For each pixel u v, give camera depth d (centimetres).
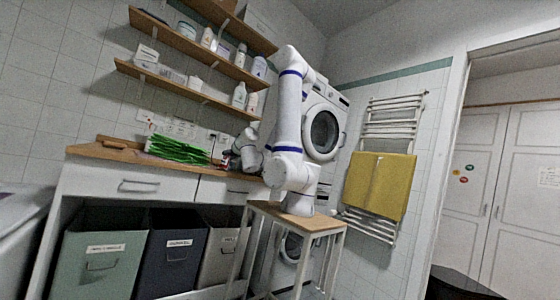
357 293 142.3
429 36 140.4
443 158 118.2
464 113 238.4
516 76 212.0
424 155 127.3
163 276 103.0
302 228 77.3
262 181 125.5
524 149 195.6
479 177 216.6
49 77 100.6
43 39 98.0
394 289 124.9
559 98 185.0
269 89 180.6
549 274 170.1
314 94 146.1
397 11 164.6
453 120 119.3
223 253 119.9
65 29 102.1
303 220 87.2
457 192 228.3
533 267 177.2
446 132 119.7
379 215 132.9
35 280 70.0
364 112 169.1
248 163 101.6
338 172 177.3
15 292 70.5
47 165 103.7
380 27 174.6
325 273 162.3
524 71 208.1
